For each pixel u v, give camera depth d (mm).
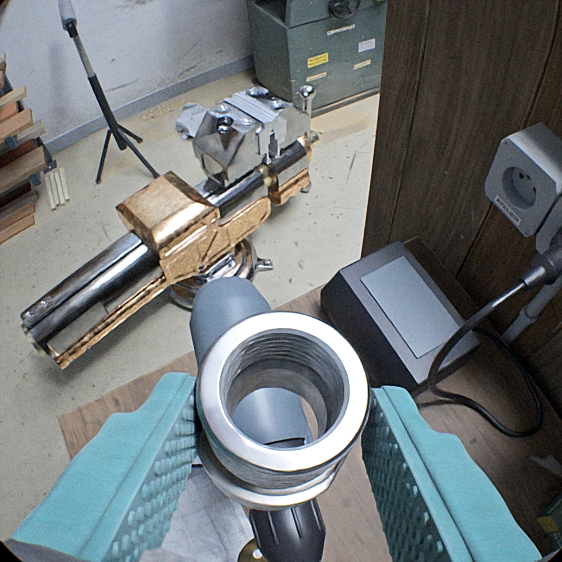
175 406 102
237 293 300
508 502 403
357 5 1583
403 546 75
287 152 1444
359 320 473
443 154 496
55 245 1743
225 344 119
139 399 502
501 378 479
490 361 491
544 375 485
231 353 119
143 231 1181
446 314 453
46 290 1628
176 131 2043
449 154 485
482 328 495
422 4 391
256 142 1238
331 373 127
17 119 1481
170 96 2179
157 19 1808
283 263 1605
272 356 138
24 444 1304
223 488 134
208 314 293
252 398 259
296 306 551
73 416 494
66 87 1838
